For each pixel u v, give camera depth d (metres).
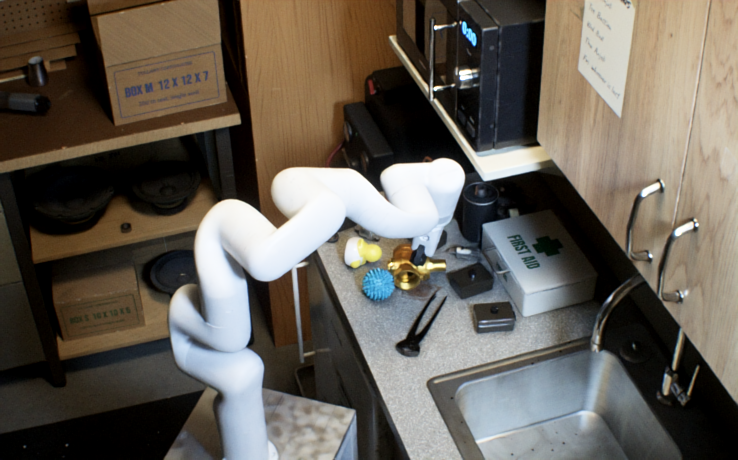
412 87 2.727
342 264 2.430
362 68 2.991
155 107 2.935
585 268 2.282
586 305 2.299
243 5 2.768
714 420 2.024
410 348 2.208
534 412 2.241
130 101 2.897
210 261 1.839
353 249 2.384
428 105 2.733
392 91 2.716
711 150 1.334
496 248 2.350
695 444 1.977
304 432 2.227
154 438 3.216
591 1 1.568
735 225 1.313
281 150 3.071
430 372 2.161
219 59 2.916
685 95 1.368
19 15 3.291
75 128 2.925
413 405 2.093
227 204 1.852
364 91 3.037
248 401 1.997
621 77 1.530
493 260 2.385
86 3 3.342
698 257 1.421
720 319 1.392
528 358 2.179
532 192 2.619
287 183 1.840
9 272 3.056
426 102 2.744
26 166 2.847
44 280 3.622
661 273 1.444
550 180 2.616
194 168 3.272
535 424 2.260
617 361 2.168
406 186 2.014
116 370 3.448
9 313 3.141
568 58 1.691
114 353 3.509
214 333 1.898
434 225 2.015
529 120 1.966
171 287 3.408
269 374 3.423
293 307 3.434
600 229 2.395
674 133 1.417
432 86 2.026
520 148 2.011
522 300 2.258
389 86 2.714
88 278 3.344
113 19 2.717
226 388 1.961
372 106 2.834
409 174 2.027
